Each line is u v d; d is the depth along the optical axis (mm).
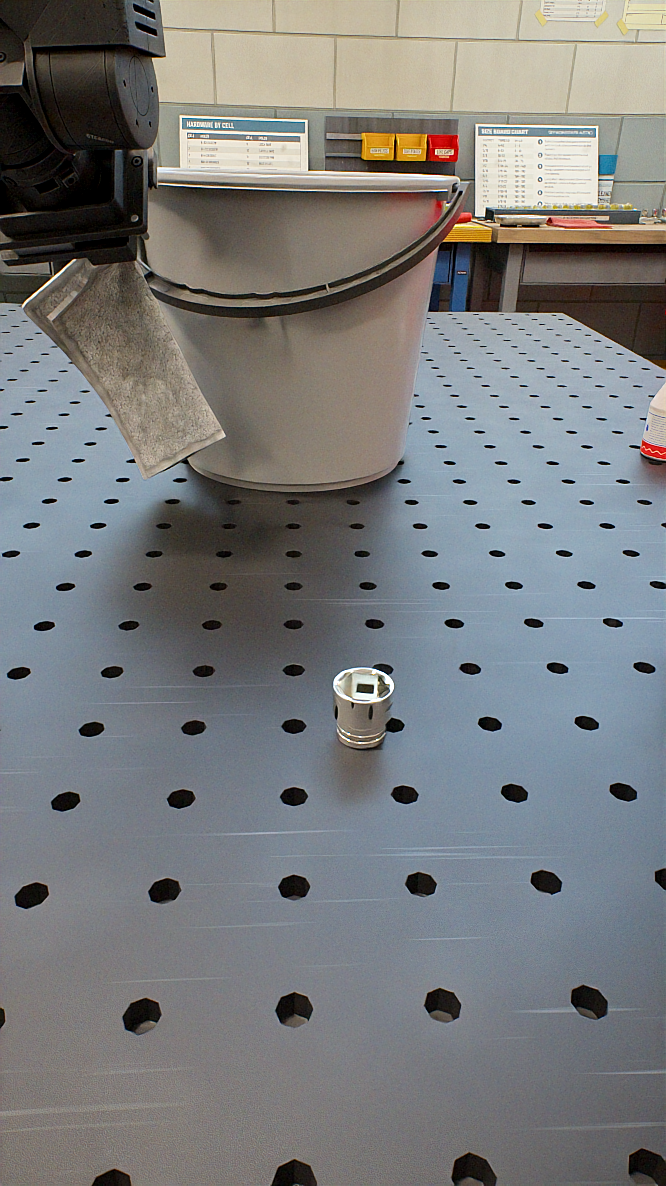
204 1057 259
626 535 634
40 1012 272
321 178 559
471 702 431
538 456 803
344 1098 249
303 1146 237
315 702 428
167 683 441
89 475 726
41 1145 237
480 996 280
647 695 441
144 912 307
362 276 599
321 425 667
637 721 420
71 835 341
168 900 327
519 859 335
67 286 604
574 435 868
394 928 303
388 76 2763
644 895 320
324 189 563
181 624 497
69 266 595
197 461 724
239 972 286
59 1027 267
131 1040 264
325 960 291
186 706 423
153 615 506
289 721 415
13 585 538
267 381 644
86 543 598
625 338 3225
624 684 450
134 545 597
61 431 840
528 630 500
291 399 651
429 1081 254
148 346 621
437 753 393
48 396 959
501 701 433
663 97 2844
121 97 414
